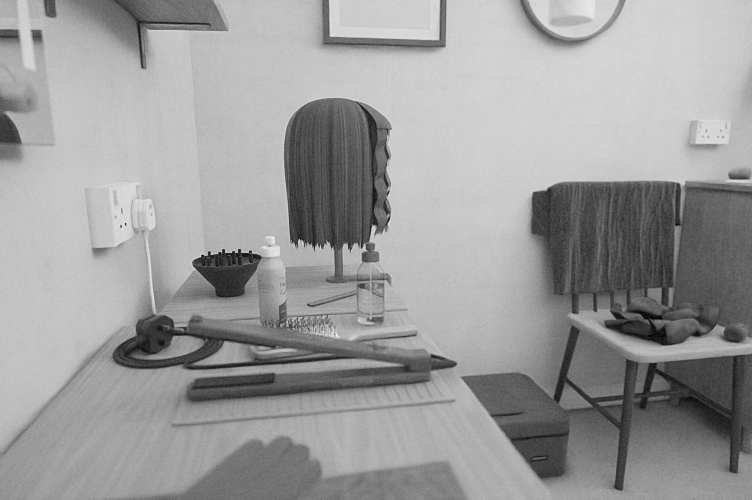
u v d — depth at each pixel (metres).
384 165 0.975
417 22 1.596
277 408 0.527
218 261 0.940
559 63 1.717
